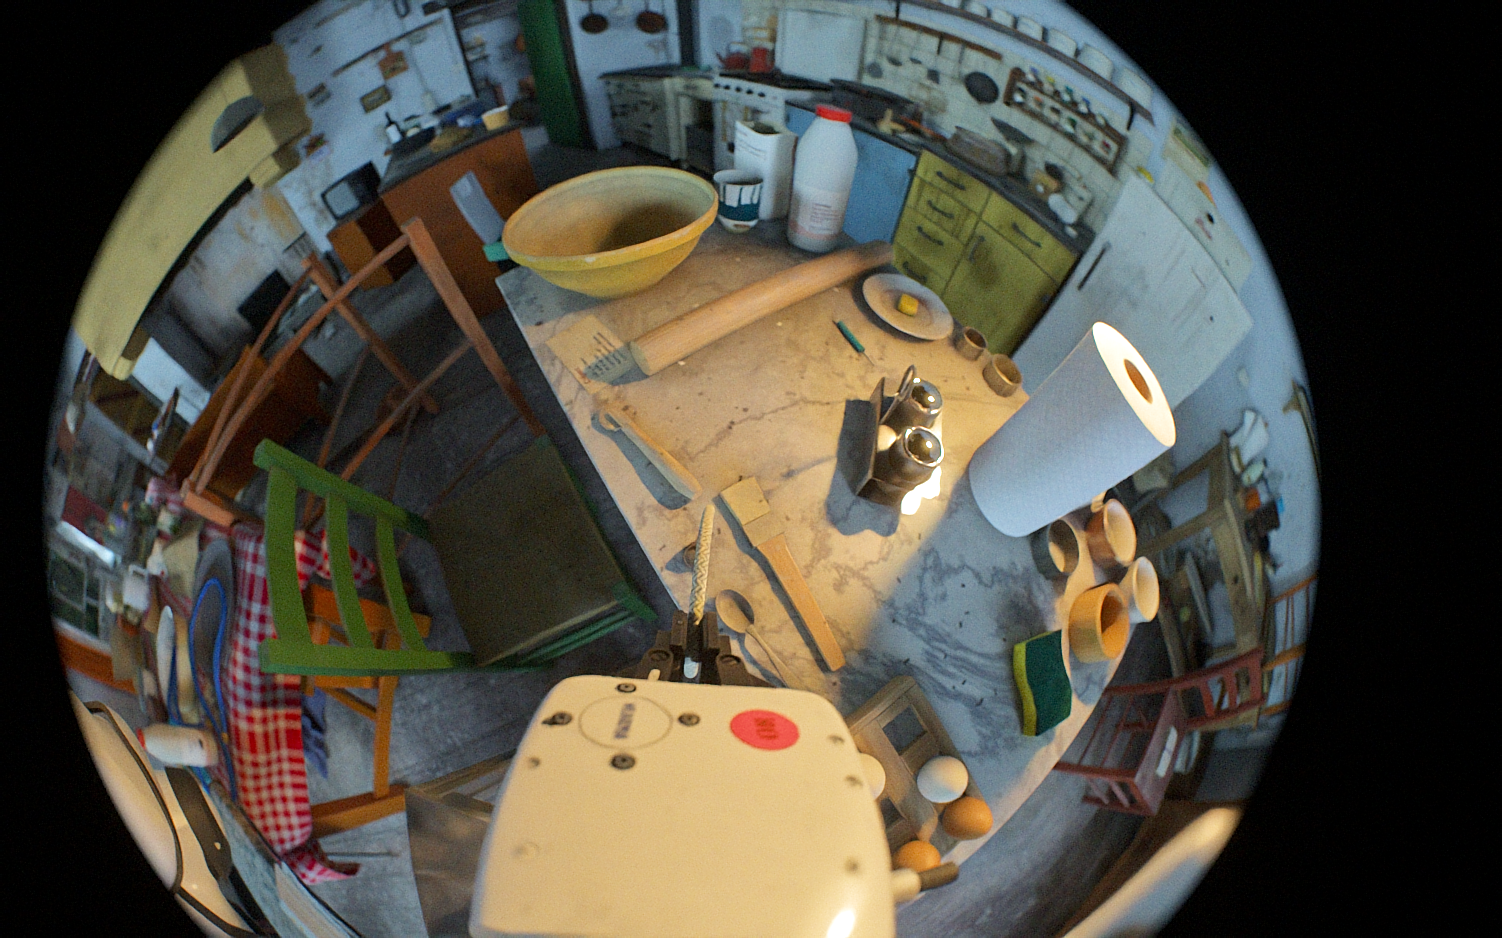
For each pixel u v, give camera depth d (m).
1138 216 0.292
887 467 0.342
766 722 0.105
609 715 0.105
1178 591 0.726
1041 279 0.810
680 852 0.058
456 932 0.229
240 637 0.394
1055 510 0.277
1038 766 0.253
